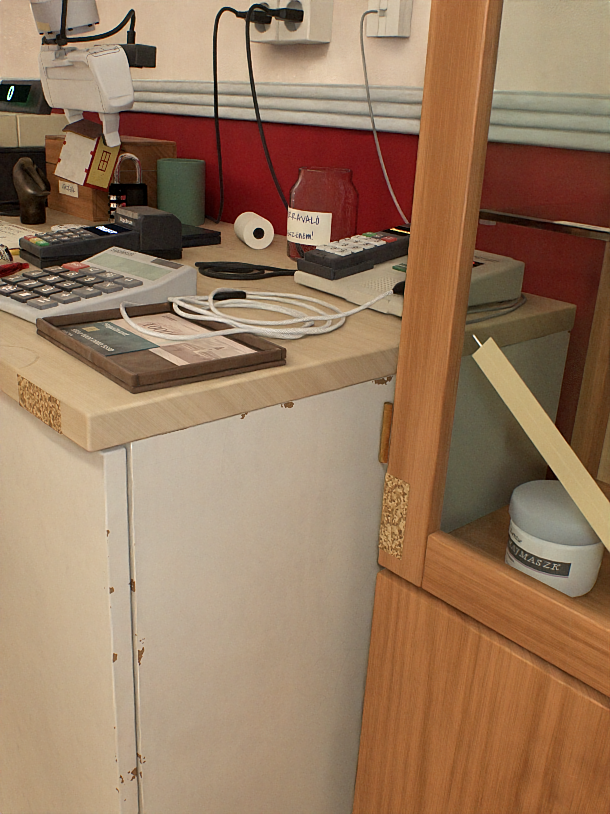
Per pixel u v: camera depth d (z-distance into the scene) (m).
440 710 0.667
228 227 1.258
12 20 1.790
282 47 1.163
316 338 0.693
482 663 0.622
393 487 0.657
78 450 0.555
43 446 0.601
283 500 0.654
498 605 0.600
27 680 0.746
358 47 1.056
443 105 0.547
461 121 0.538
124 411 0.524
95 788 0.669
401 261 0.883
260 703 0.713
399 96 1.008
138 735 0.628
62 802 0.745
